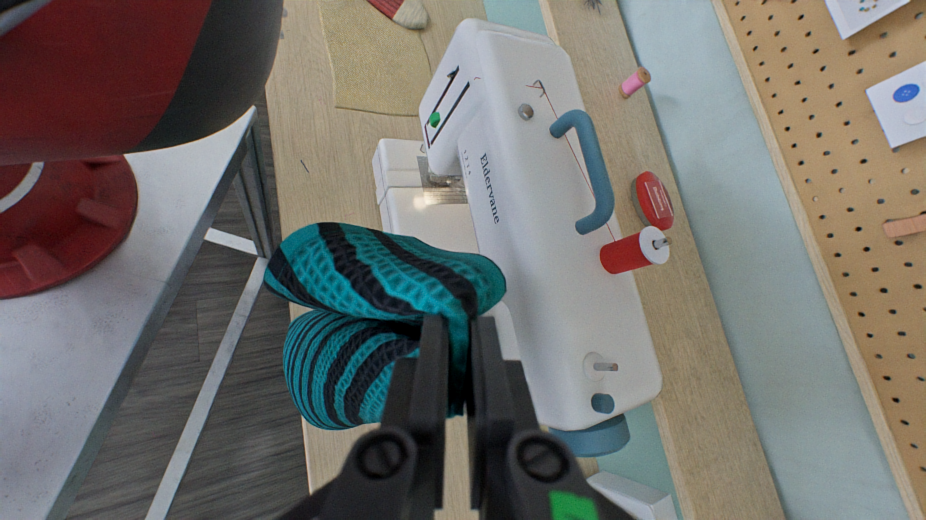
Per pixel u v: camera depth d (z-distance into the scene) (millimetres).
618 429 278
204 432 976
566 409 254
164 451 933
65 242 345
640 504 468
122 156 382
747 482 498
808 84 451
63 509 334
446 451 491
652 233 265
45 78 106
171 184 403
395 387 84
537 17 609
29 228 308
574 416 252
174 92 129
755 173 522
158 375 965
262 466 1011
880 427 420
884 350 415
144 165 396
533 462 62
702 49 569
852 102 418
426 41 658
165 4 106
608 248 289
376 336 155
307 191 499
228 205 1140
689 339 521
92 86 113
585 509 53
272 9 140
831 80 432
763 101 493
